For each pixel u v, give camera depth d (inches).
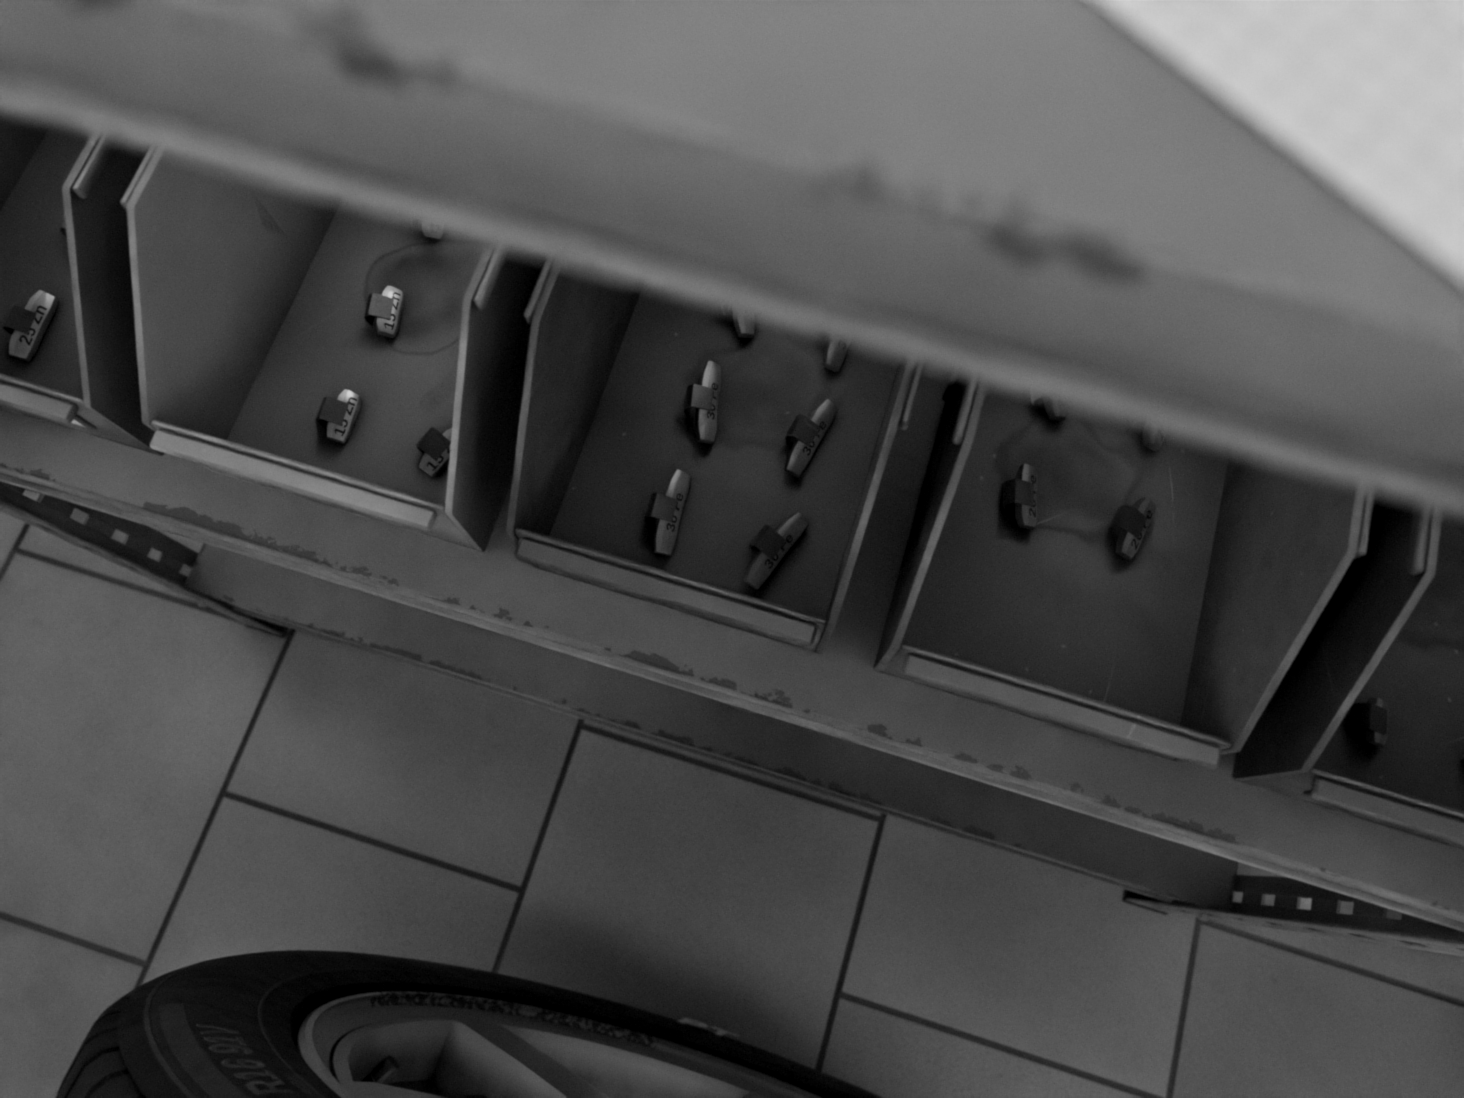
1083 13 4.43
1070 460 19.65
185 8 4.42
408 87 4.48
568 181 4.80
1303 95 4.30
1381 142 4.24
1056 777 18.16
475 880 36.98
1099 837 32.30
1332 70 4.33
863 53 4.36
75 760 37.99
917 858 37.34
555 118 4.37
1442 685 18.54
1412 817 15.75
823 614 18.77
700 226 4.82
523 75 4.31
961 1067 35.48
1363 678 15.05
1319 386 4.55
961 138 4.24
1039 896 37.03
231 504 19.40
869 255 4.64
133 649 39.15
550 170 4.75
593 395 19.29
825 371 20.11
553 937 36.48
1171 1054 35.65
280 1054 18.78
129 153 16.58
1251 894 31.05
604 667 33.61
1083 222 4.14
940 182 4.19
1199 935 36.73
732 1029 35.72
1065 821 32.42
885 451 14.94
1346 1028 35.94
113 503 19.85
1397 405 4.51
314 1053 20.24
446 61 4.32
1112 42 4.39
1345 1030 35.92
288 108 4.92
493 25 4.38
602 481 19.43
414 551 19.18
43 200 21.00
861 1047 35.61
